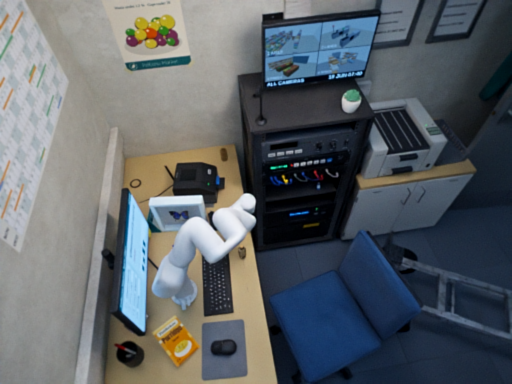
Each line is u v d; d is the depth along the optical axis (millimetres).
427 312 1984
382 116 2005
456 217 2653
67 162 1340
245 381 1361
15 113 1041
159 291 1270
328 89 1681
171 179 2011
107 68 1641
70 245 1267
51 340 1058
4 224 917
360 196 2030
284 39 1378
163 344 1403
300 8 1517
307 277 2393
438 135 1842
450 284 2331
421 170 2000
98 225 1523
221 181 1897
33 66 1187
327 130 1660
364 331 1726
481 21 1759
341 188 2032
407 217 2342
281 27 1336
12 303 905
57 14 1418
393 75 1947
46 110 1233
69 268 1234
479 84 2107
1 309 862
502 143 2080
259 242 2412
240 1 1492
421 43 1807
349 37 1416
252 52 1694
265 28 1329
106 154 1800
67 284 1204
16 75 1076
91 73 1648
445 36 1786
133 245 1399
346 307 1795
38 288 1030
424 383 1979
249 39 1638
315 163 1794
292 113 1581
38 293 1026
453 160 2055
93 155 1618
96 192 1589
